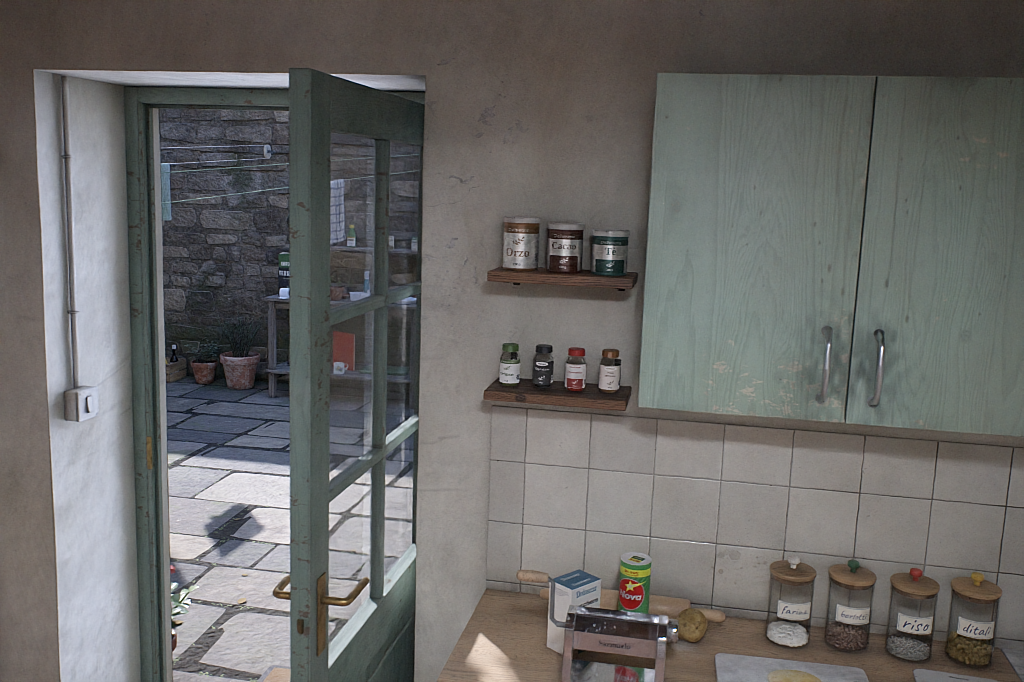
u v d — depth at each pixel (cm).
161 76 238.4
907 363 175.1
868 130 170.4
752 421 212.0
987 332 171.7
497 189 214.9
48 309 243.6
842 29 196.3
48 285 242.8
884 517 208.6
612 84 206.7
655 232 180.2
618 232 199.2
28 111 234.1
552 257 203.0
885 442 206.2
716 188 176.9
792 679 186.1
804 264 175.9
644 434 216.0
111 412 272.8
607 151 209.0
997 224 168.7
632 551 220.7
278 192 827.4
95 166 258.4
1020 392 172.1
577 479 220.6
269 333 788.7
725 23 200.5
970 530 205.6
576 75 207.9
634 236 210.8
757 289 178.2
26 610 256.5
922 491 206.3
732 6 199.7
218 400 780.8
